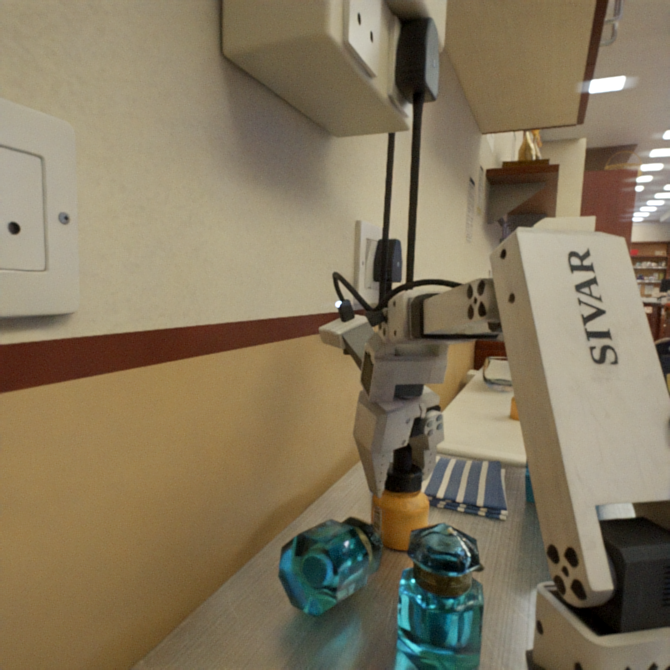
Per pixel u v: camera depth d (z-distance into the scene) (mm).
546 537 183
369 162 628
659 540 172
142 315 294
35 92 227
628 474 178
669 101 4227
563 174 5355
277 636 315
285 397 465
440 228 1048
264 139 403
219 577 386
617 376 190
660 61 3510
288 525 458
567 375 186
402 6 407
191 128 323
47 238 228
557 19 849
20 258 218
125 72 272
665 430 187
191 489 347
